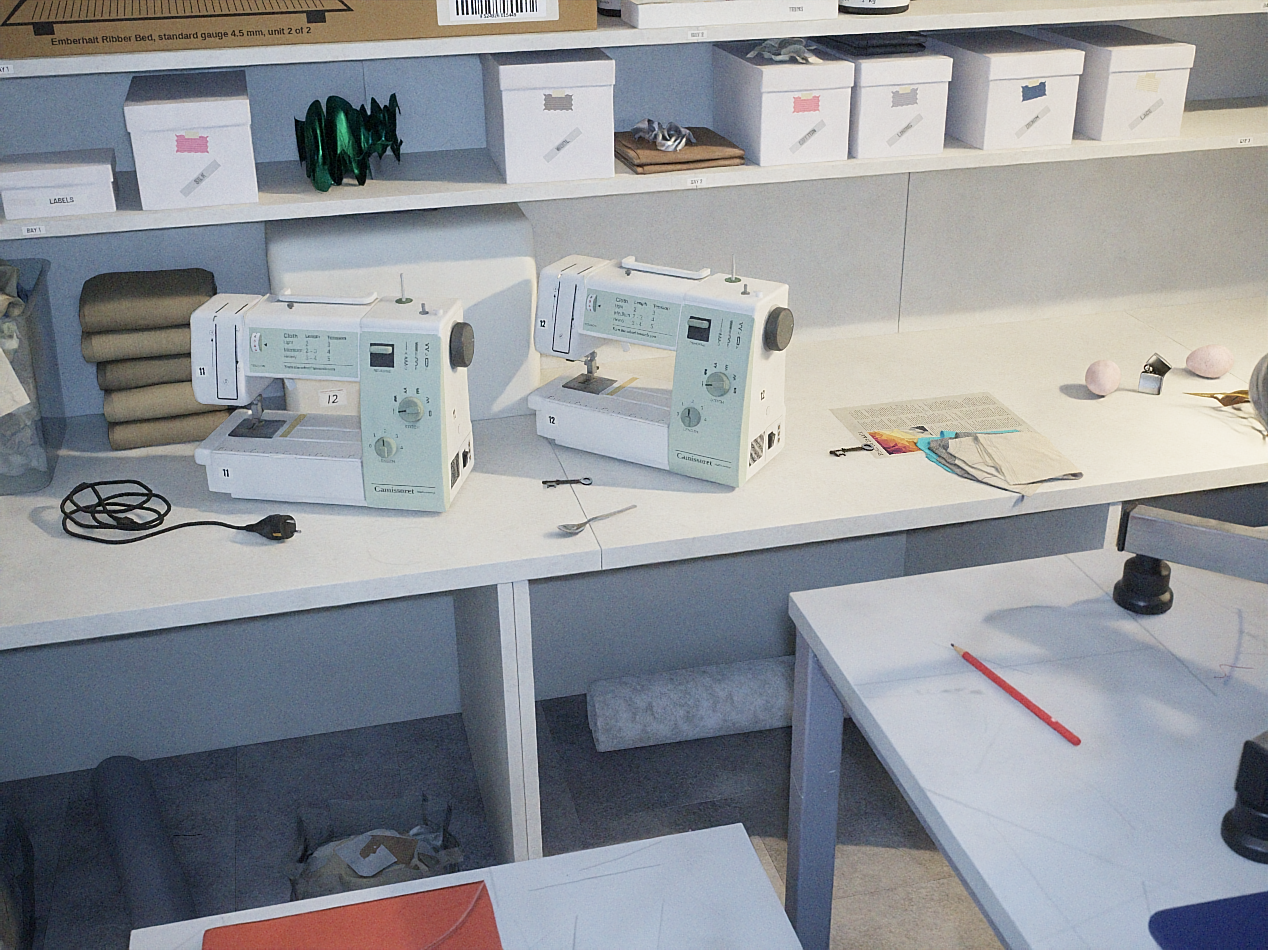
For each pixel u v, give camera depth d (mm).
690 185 2236
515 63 2126
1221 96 2725
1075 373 2570
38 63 1936
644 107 2459
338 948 1295
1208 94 2716
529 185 2181
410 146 2390
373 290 2267
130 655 2677
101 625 1857
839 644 1284
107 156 2087
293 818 2617
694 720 2752
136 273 2311
